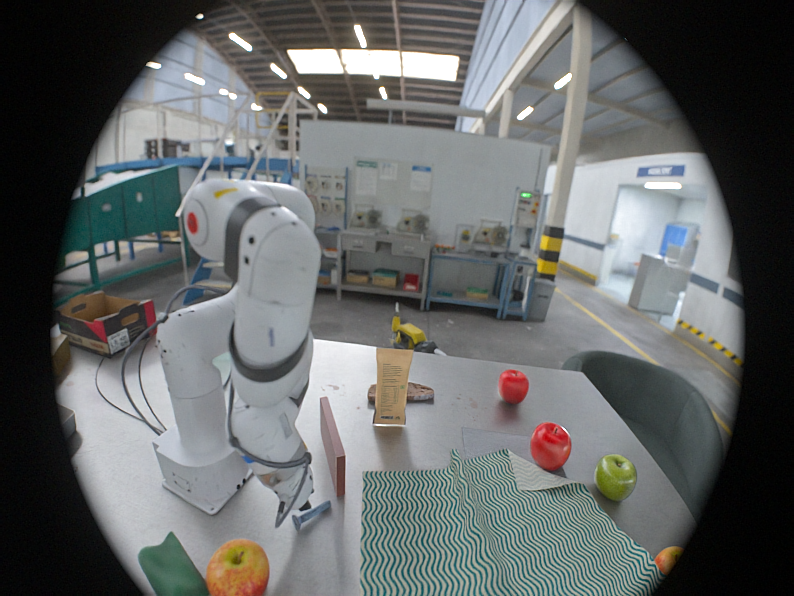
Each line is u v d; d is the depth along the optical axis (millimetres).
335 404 738
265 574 348
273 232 264
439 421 717
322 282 4553
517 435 688
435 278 4712
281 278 274
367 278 4363
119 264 5230
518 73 7981
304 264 280
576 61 4602
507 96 9359
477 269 4611
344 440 633
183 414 424
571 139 4865
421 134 4061
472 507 474
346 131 4122
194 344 401
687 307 4341
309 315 328
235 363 305
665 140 9265
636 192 8905
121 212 3586
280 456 384
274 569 388
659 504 519
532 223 4097
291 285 282
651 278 5424
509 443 662
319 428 658
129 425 582
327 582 383
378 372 625
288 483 398
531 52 7120
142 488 459
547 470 596
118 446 526
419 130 4045
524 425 729
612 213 6648
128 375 739
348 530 457
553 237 5422
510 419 747
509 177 4144
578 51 4361
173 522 420
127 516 406
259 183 336
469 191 4256
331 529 455
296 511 475
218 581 314
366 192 4363
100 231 3292
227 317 448
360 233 4057
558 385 916
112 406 623
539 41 6500
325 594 369
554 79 9100
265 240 262
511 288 4327
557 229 5368
